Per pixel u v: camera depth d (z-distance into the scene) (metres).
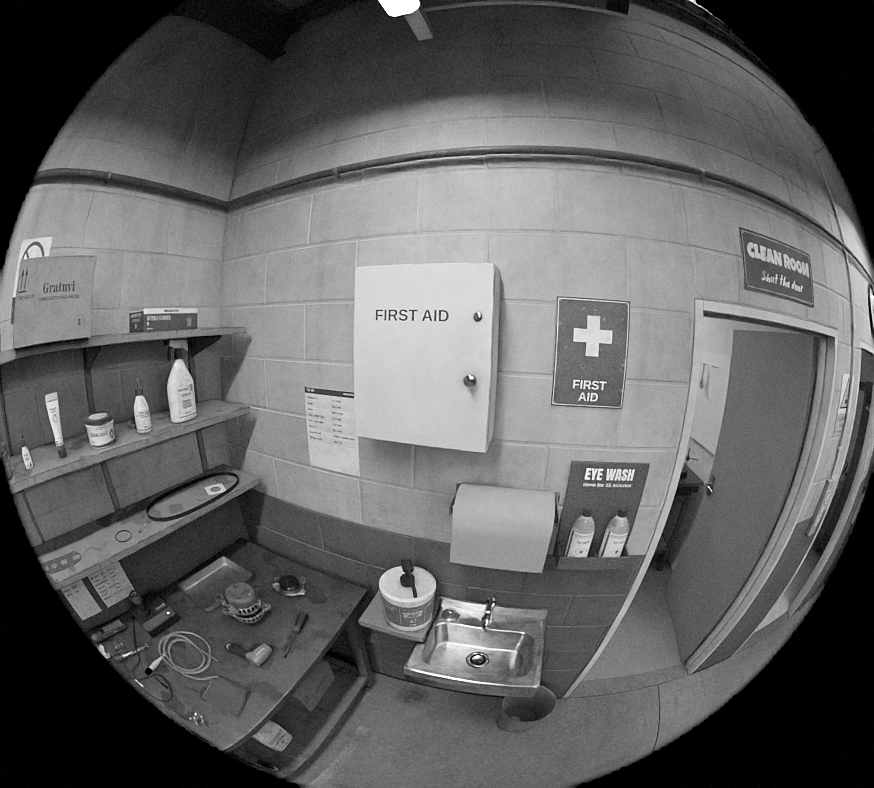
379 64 0.884
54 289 0.310
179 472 0.981
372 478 1.064
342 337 1.032
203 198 0.949
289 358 1.104
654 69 0.613
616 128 0.720
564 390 0.865
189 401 0.867
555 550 0.908
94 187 0.464
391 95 0.890
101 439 0.513
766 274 0.629
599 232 0.791
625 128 0.711
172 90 0.587
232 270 1.146
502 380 0.913
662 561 1.940
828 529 0.805
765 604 0.621
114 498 0.642
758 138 0.518
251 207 1.091
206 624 0.674
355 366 0.859
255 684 0.496
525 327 0.879
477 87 0.812
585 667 0.935
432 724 0.886
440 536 1.024
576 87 0.726
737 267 0.672
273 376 1.132
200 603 0.764
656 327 0.778
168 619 0.576
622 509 0.798
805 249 0.537
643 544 0.839
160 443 0.904
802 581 0.716
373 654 1.234
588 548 0.818
